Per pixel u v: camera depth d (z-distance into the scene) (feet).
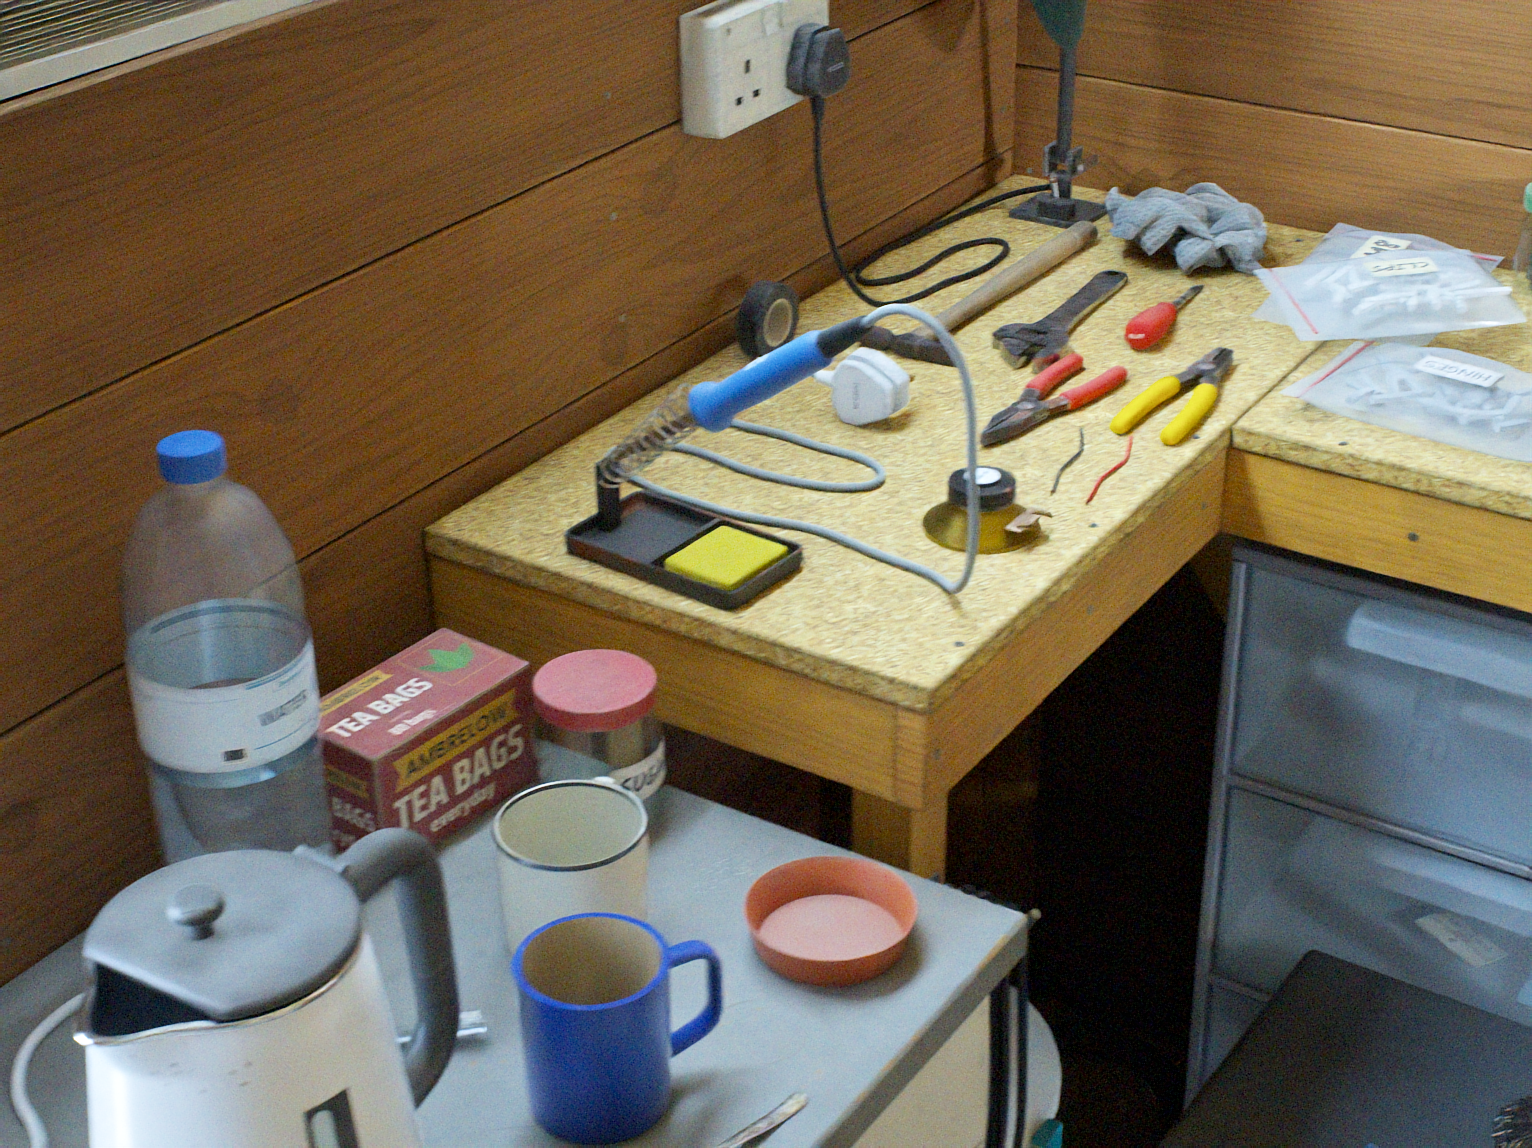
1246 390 5.699
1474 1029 5.867
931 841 4.888
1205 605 7.542
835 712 4.677
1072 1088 8.020
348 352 4.786
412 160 4.804
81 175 4.088
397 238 4.825
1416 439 5.447
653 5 5.363
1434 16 6.202
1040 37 6.865
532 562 4.982
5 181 3.954
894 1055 4.193
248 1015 3.216
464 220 5.007
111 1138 3.337
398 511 5.049
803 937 4.483
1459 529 5.324
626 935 4.064
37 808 4.377
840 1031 4.251
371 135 4.682
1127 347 5.937
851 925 4.514
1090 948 8.396
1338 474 5.438
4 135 3.929
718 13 5.455
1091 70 6.817
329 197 4.625
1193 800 7.873
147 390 4.346
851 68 6.163
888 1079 4.174
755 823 4.828
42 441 4.165
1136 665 7.776
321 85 4.529
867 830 4.863
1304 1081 5.711
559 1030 3.873
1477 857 5.821
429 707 4.709
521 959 3.965
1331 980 6.043
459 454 5.177
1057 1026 8.134
